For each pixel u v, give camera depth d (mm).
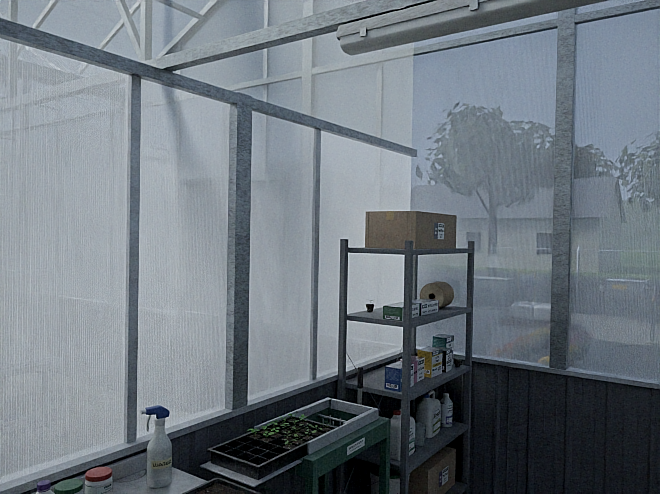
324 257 3165
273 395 2764
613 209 3309
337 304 3287
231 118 2515
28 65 1784
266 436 2370
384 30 1571
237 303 2524
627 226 3266
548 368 3476
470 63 3826
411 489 3418
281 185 2837
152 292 2199
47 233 1847
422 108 4039
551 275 3516
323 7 4559
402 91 4134
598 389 3330
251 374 2685
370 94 4297
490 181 3745
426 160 4021
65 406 1913
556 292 3451
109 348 2048
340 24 1685
